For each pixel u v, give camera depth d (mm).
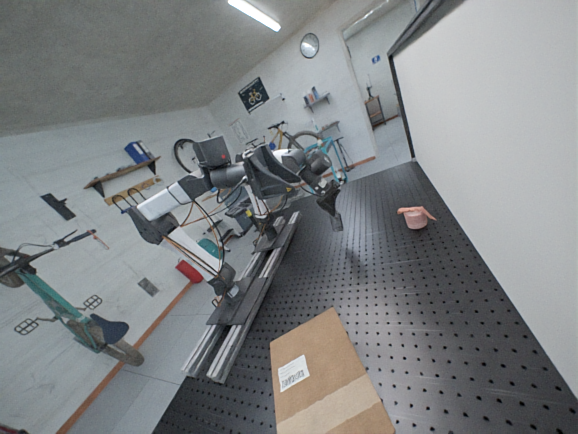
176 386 1578
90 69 1671
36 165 1954
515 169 267
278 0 2145
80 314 1488
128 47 1666
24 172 1879
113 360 2074
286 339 565
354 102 3390
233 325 659
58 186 2046
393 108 5817
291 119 3827
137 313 2339
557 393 289
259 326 657
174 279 2780
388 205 889
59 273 1909
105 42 1505
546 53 176
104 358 2023
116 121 2650
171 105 3262
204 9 1715
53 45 1318
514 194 285
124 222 2450
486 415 302
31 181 1902
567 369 281
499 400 312
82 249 2081
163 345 2087
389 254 653
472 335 390
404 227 725
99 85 1912
